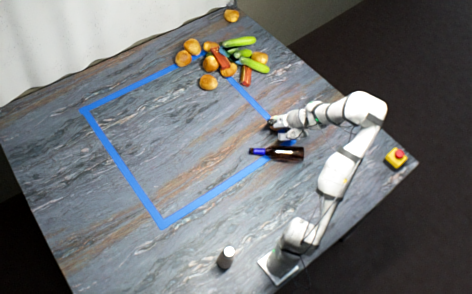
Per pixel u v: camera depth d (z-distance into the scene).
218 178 1.650
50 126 1.852
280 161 1.692
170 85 2.008
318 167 1.661
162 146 1.767
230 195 1.594
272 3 2.906
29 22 1.752
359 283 2.089
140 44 2.357
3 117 1.890
